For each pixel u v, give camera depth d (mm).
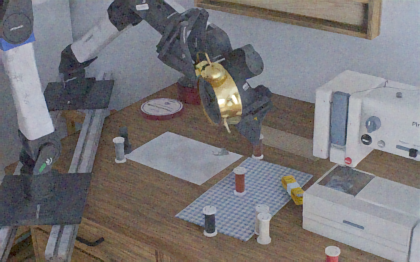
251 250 1281
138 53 2262
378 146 1201
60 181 1442
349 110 1207
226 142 1693
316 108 1249
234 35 1988
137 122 1813
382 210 1238
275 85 1963
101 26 1685
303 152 1630
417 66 1668
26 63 1241
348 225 1266
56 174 1450
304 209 1319
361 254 1257
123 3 1578
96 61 2408
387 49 1703
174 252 1314
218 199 1449
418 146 1155
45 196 1352
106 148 1679
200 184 1508
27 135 1294
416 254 1193
